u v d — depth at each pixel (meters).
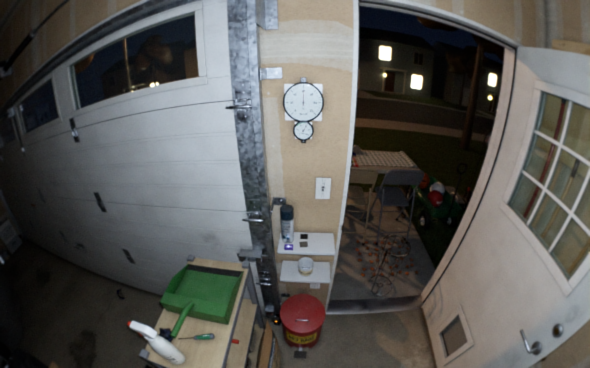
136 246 1.374
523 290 0.559
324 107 0.851
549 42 0.418
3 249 1.500
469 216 1.144
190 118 0.862
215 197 1.064
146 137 0.919
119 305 1.557
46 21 0.487
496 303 0.721
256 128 0.799
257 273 1.349
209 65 0.743
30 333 0.875
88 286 1.654
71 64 0.699
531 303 0.486
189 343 0.706
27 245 1.931
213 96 0.809
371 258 2.159
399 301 1.672
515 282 0.626
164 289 1.642
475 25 0.552
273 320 1.449
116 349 1.172
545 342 0.325
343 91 0.809
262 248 1.217
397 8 0.633
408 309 1.591
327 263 1.298
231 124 0.867
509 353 0.502
